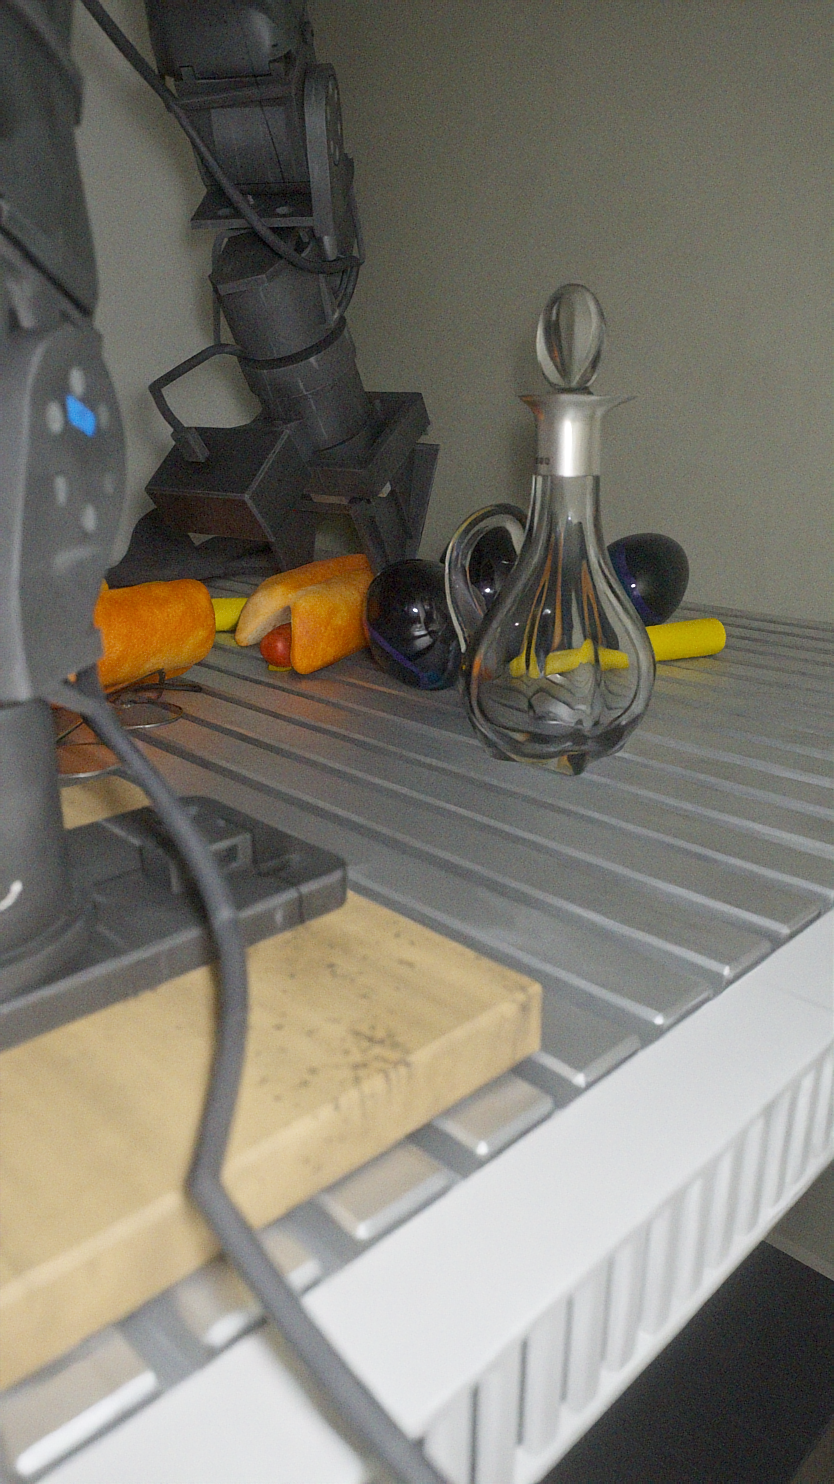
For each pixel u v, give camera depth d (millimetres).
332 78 445
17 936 204
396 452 545
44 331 190
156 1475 138
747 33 745
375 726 469
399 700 511
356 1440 143
